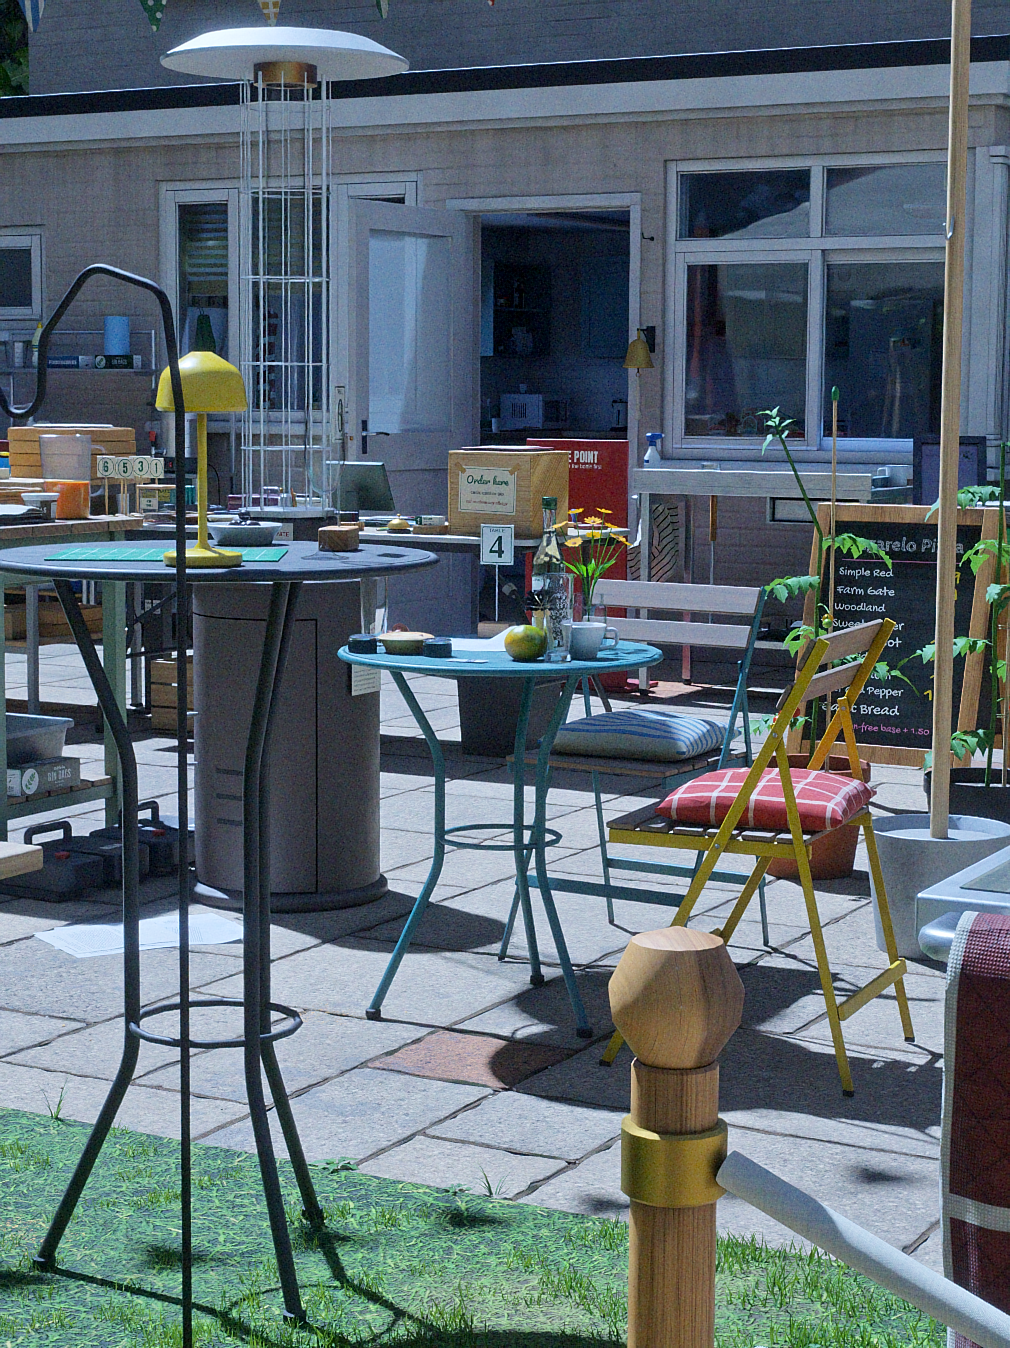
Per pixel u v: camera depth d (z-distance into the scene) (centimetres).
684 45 1216.1
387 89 1159.3
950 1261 164.0
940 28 1153.8
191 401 303.2
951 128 525.3
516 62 1261.0
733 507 1104.2
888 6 1164.8
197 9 1350.8
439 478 1152.2
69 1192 342.1
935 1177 387.2
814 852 618.7
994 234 1035.5
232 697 575.6
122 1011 486.0
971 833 552.0
